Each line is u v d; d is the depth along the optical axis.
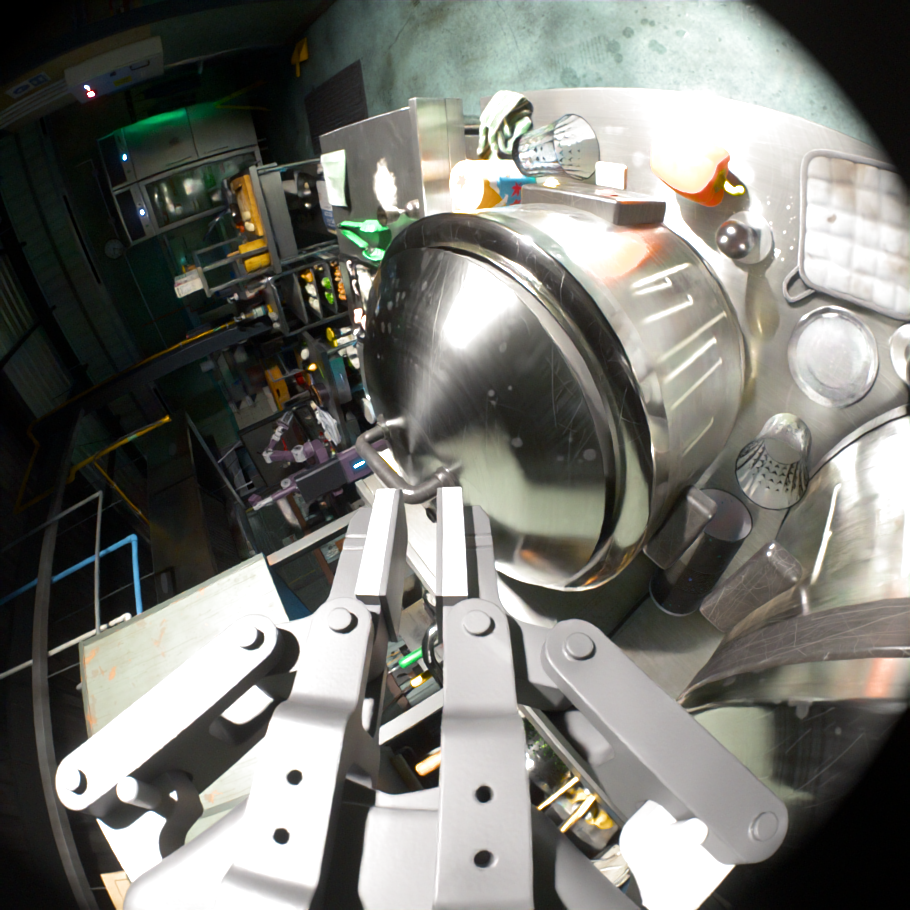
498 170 0.424
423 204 0.555
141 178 2.918
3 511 1.801
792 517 0.248
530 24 0.739
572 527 0.263
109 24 0.731
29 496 2.178
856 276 0.155
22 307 2.746
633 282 0.222
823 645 0.095
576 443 0.229
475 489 0.313
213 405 5.884
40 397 2.829
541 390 0.230
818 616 0.114
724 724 0.124
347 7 1.266
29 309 2.909
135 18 0.791
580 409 0.219
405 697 2.797
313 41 1.707
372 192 0.768
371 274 0.921
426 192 0.540
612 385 0.211
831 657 0.086
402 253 0.317
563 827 0.346
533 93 0.363
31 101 0.950
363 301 0.969
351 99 1.801
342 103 1.909
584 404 0.216
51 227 2.981
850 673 0.067
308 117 2.371
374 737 0.060
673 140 0.227
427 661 0.666
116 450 4.516
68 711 1.476
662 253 0.254
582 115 0.332
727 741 0.117
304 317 2.529
